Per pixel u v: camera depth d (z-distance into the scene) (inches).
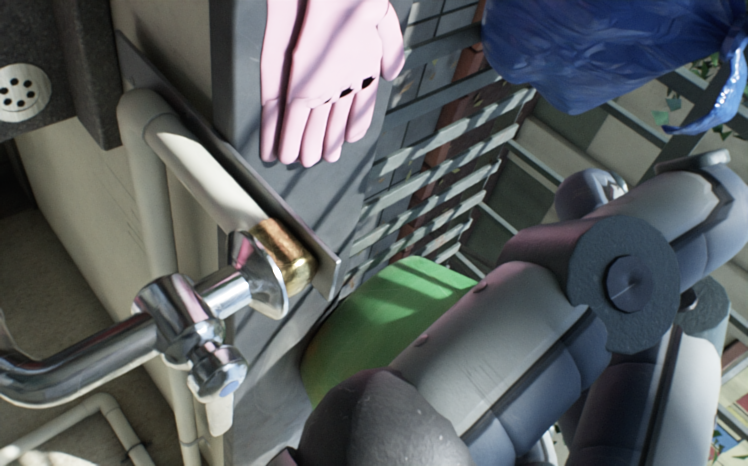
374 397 2.42
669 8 14.33
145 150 16.44
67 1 17.01
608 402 2.99
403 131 97.67
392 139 96.90
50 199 44.69
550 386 2.49
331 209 19.89
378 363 24.01
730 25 14.52
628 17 14.66
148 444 40.86
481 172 28.03
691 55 15.16
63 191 38.50
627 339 2.66
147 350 10.99
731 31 14.37
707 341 3.20
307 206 18.63
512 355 2.49
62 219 44.24
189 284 11.73
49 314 46.16
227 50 12.32
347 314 25.99
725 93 15.00
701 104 20.55
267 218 13.29
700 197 2.93
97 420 41.48
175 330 10.89
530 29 16.20
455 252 34.38
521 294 2.63
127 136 16.06
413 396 2.43
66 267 49.26
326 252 12.53
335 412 2.45
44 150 37.55
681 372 3.01
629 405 2.90
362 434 2.30
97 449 40.18
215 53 12.79
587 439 2.91
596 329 2.58
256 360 24.36
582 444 2.93
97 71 18.81
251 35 12.28
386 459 2.23
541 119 131.15
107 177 27.37
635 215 2.87
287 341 25.32
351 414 2.38
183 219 21.29
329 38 13.32
